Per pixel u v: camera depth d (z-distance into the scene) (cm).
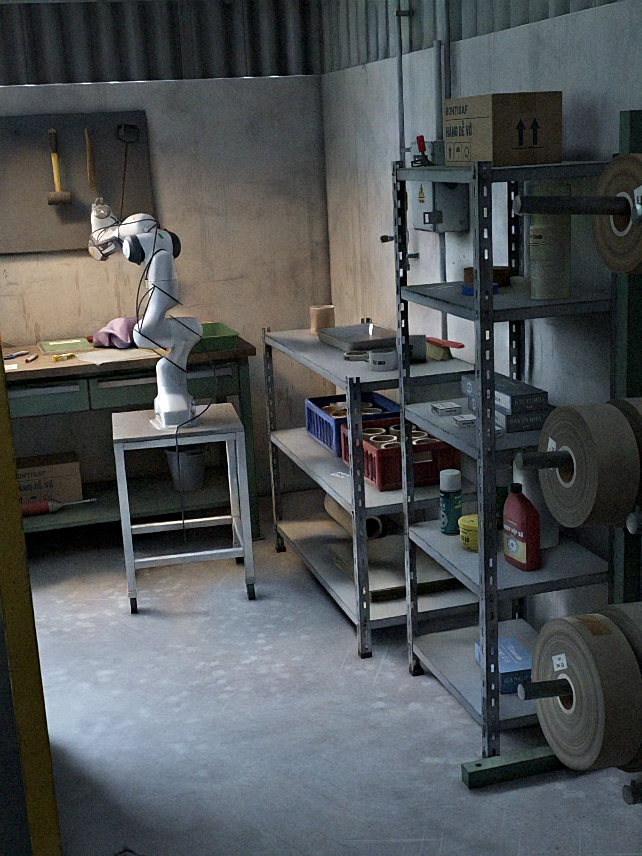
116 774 317.0
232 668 377.8
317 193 537.2
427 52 403.2
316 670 373.2
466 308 291.1
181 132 513.2
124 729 341.5
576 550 326.9
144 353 476.9
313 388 557.8
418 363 384.0
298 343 434.5
